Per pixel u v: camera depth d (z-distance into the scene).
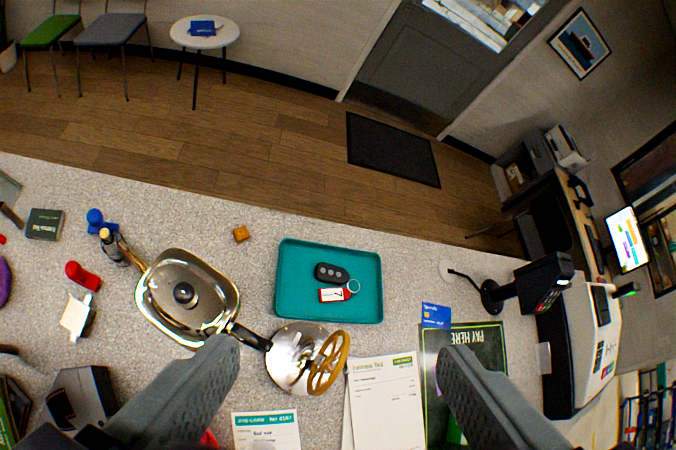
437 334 0.557
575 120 2.172
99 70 1.381
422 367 0.508
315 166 1.819
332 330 0.473
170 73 1.651
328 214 1.697
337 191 1.803
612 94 1.767
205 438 0.299
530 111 2.178
